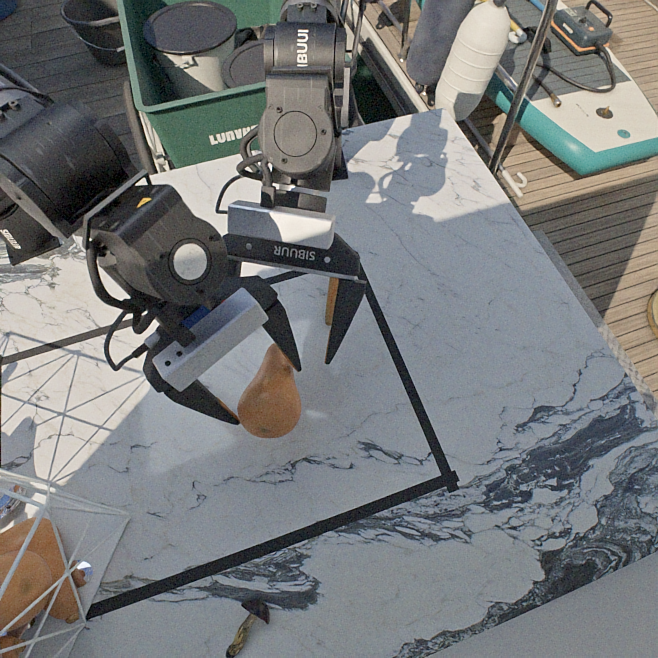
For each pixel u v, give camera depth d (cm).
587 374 59.6
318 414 57.0
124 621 46.4
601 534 50.5
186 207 26.9
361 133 81.0
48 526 46.4
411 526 50.9
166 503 51.9
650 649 29.1
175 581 48.2
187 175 76.0
